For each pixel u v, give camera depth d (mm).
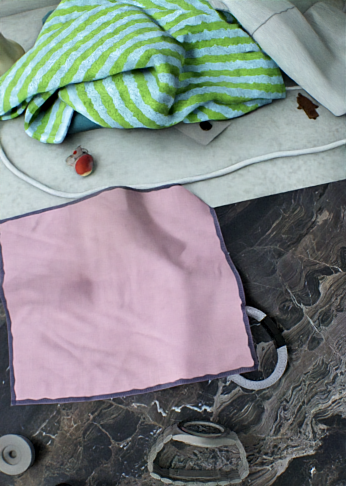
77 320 367
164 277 372
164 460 332
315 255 396
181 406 348
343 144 438
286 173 429
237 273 378
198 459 333
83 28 401
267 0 453
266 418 345
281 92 448
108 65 376
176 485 325
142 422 342
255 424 343
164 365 350
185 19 421
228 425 343
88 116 409
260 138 442
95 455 332
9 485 319
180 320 352
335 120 454
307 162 434
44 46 404
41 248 391
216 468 330
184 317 353
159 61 366
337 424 343
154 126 402
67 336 363
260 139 442
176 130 443
